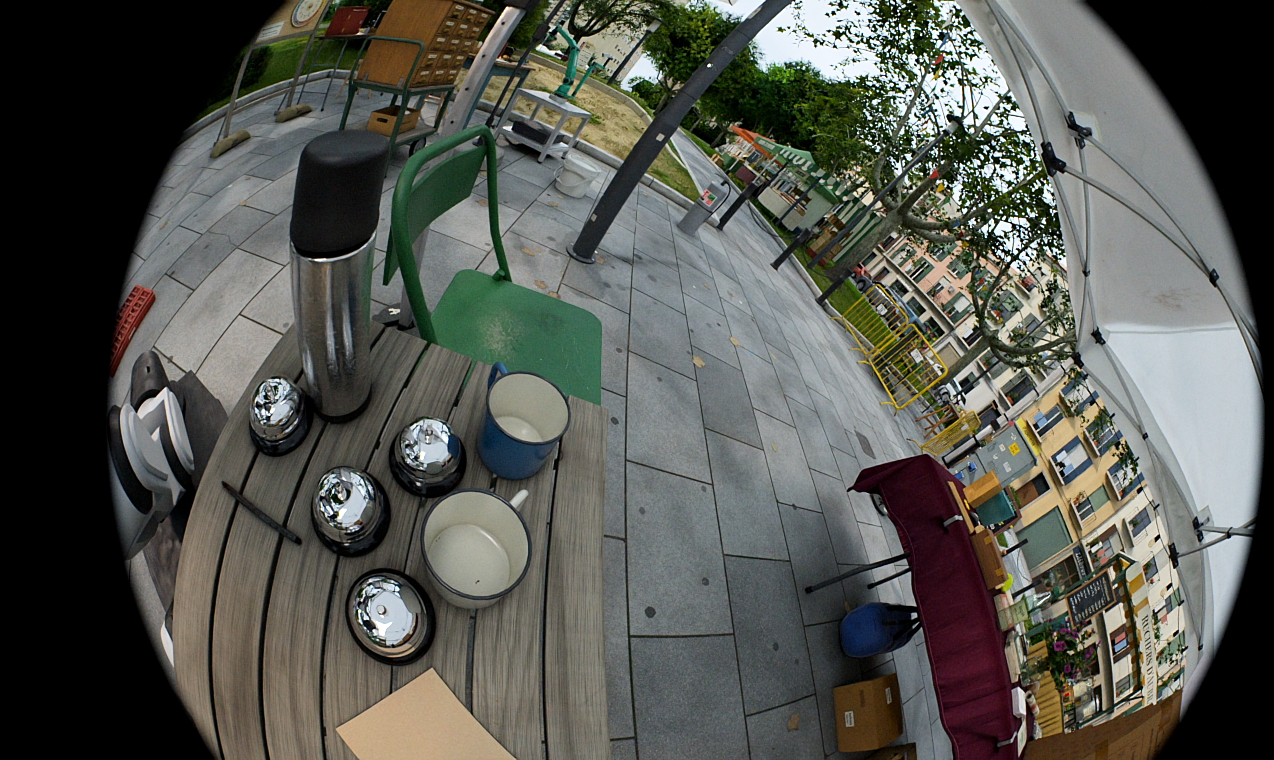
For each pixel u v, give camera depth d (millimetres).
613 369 1497
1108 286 833
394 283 998
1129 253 532
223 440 130
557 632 284
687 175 5594
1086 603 1749
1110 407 1078
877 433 3423
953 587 835
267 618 108
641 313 1902
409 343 345
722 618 1092
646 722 734
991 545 840
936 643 789
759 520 1501
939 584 879
